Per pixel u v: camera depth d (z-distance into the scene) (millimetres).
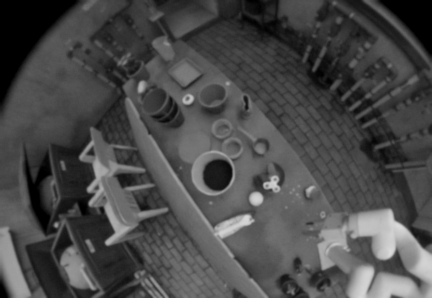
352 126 1360
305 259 736
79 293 1337
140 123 793
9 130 642
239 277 876
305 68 1408
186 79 801
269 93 1494
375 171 1330
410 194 1226
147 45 1282
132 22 872
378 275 374
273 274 764
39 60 498
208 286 1666
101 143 1114
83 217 1421
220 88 673
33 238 1162
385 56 574
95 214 1787
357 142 1358
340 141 1395
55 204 1223
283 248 753
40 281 921
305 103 1438
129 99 810
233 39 1520
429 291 174
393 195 1287
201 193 808
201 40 1586
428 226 943
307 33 1052
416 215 1204
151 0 785
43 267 1084
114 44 989
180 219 1605
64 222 1154
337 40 848
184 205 927
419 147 762
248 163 768
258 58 1488
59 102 1080
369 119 1229
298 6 804
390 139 1088
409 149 895
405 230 277
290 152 734
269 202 758
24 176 798
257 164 761
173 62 816
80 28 589
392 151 1142
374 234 294
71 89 1096
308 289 734
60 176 1270
